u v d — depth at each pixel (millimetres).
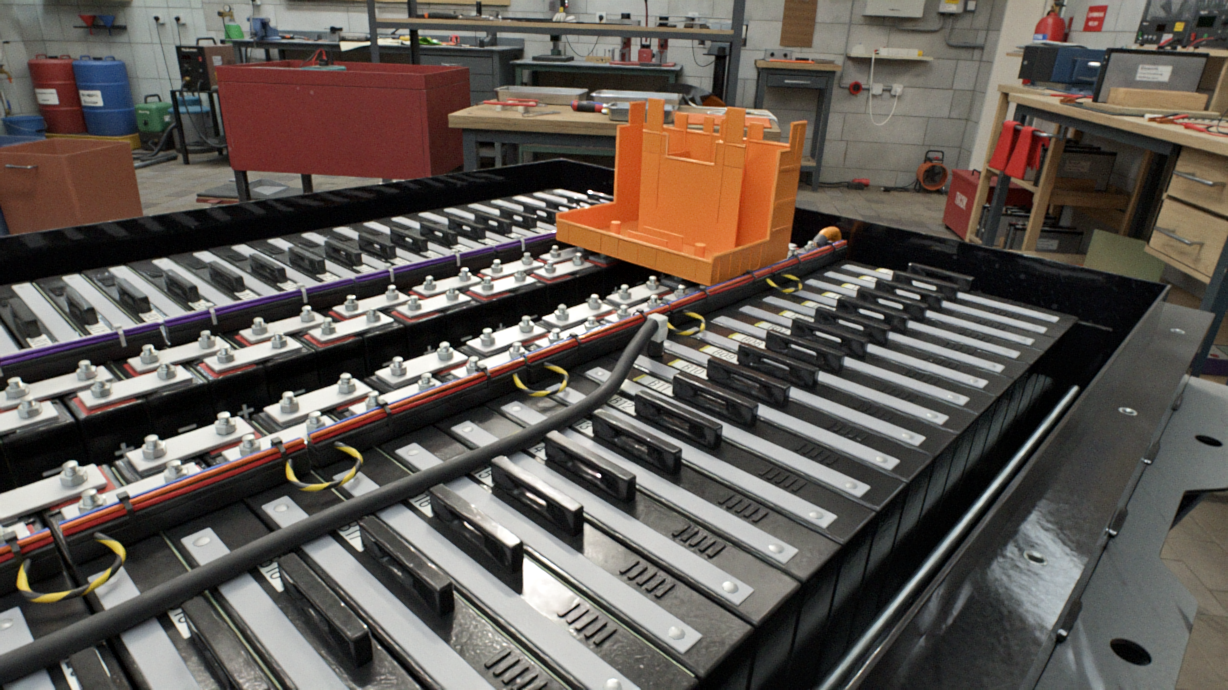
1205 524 1773
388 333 548
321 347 514
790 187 662
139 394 438
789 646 324
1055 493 371
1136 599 399
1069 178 3181
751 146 691
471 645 274
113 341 477
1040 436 563
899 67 5248
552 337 521
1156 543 444
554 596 299
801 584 314
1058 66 3301
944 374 506
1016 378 508
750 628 287
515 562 309
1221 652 1394
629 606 294
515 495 357
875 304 622
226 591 293
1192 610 392
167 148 5977
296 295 562
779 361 489
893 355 533
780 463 397
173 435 455
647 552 326
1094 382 436
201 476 334
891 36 5173
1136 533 453
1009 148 2829
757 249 655
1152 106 2263
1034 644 278
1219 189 1788
